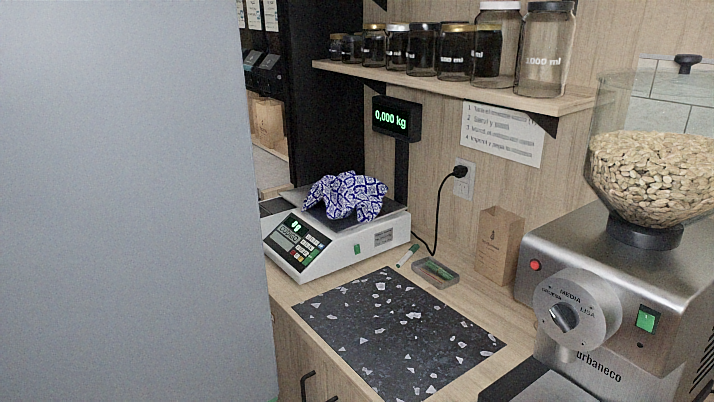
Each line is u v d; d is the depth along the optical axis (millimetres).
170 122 763
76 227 731
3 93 625
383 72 1234
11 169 657
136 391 886
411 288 1233
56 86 657
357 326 1095
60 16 634
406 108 1291
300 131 1548
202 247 869
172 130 769
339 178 1405
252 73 1602
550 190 1145
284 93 1547
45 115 660
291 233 1360
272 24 1537
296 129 1542
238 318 970
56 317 757
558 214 1143
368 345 1035
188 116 777
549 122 1059
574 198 1098
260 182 1689
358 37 1361
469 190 1353
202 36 749
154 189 783
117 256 783
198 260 873
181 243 842
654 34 879
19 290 713
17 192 670
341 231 1274
